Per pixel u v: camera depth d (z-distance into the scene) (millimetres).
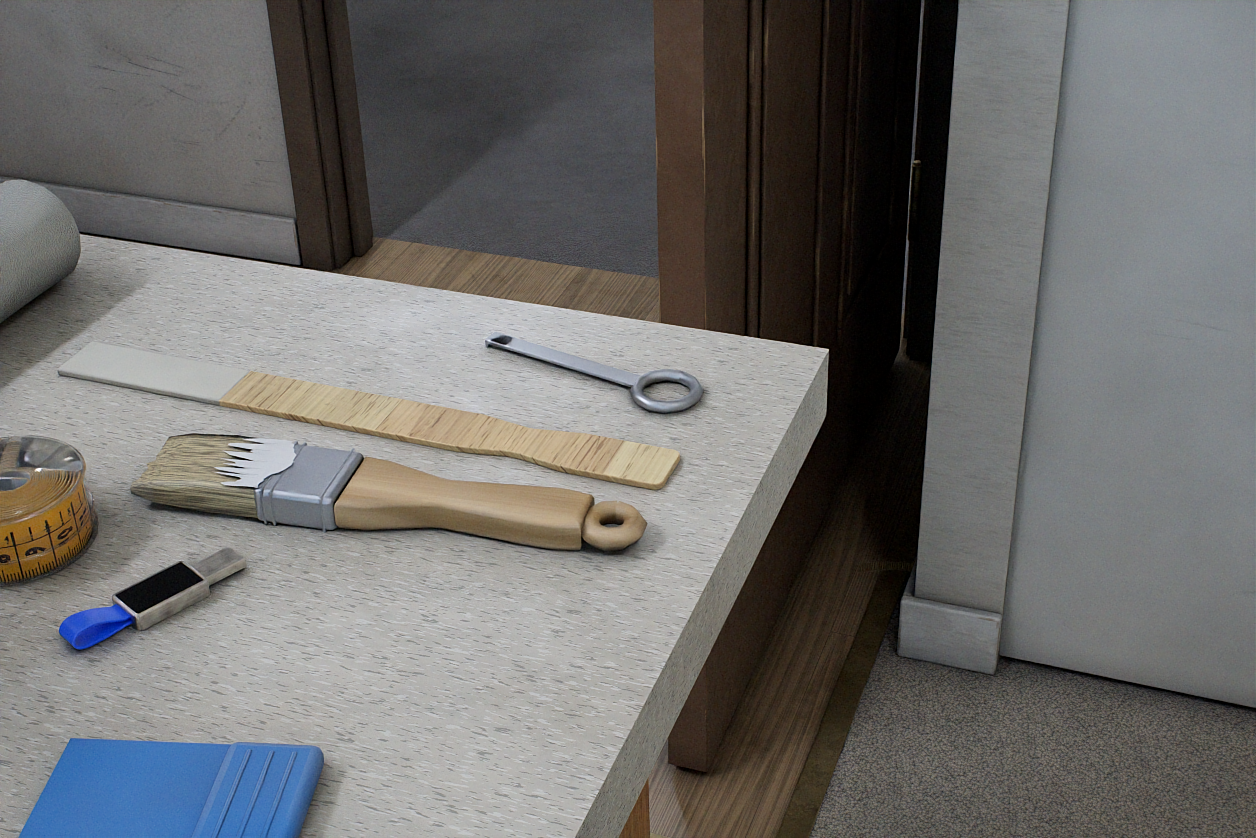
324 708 649
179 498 749
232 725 642
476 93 3525
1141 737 1940
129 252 960
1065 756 1918
